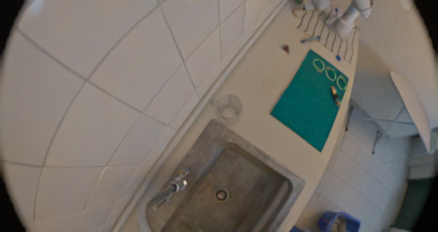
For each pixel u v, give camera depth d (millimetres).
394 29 536
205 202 722
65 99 127
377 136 1376
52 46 83
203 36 326
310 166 530
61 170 153
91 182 235
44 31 66
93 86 160
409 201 868
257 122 588
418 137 1155
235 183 746
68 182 173
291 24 739
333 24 723
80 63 126
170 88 339
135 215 496
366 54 931
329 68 637
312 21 750
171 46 256
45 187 122
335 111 584
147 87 265
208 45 372
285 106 598
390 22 530
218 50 444
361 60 1020
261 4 504
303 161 537
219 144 567
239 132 580
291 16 760
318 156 539
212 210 709
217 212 705
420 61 445
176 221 631
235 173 760
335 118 575
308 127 570
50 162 129
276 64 661
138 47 193
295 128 571
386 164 1277
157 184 533
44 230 109
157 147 458
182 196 517
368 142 1390
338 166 1347
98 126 200
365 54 940
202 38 328
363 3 407
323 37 712
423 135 528
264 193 714
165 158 539
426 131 531
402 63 651
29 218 74
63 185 162
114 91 198
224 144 591
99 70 156
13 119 60
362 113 1484
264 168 668
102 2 106
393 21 498
